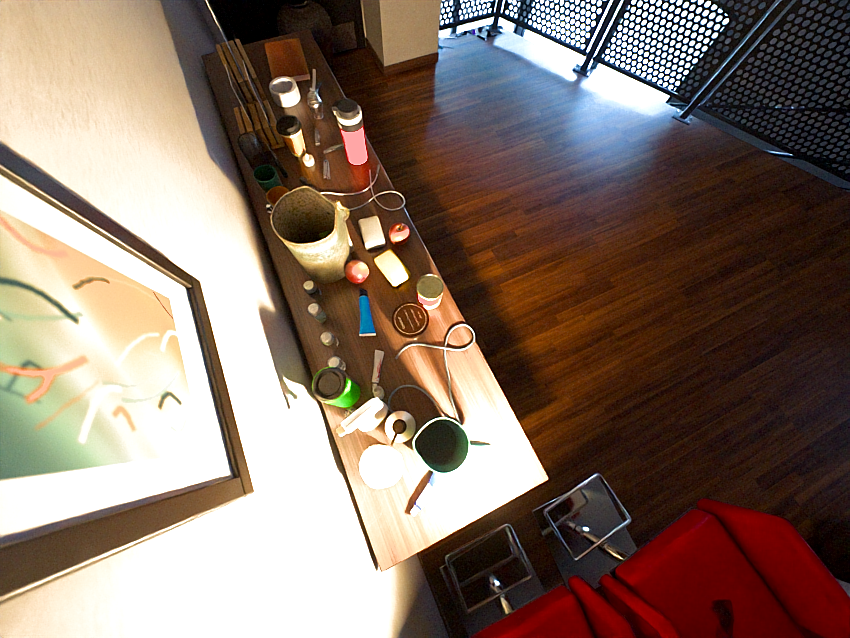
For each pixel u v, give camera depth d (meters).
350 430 0.585
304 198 0.795
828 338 1.887
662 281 1.984
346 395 0.667
